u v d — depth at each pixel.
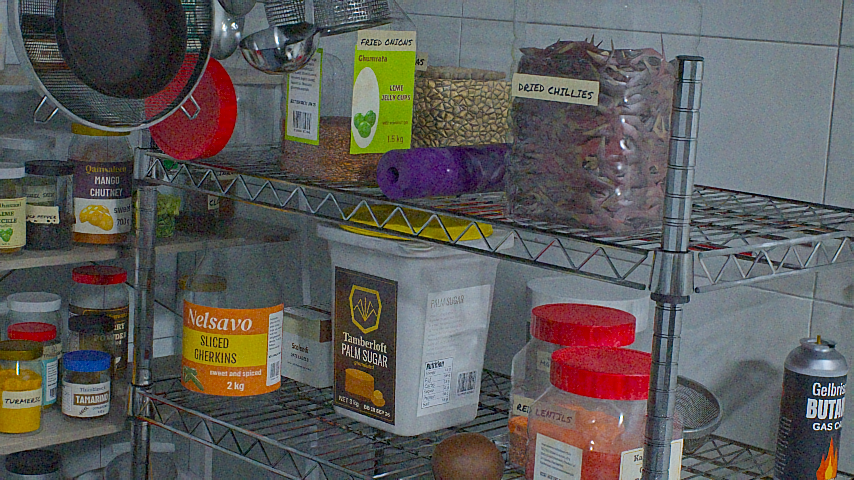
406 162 1.593
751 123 1.864
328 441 2.458
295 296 2.486
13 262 1.932
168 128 1.807
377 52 1.680
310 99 1.692
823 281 1.812
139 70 1.288
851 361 1.794
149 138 1.901
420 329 1.781
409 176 1.592
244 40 1.415
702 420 1.948
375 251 1.790
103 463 2.657
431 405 1.818
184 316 1.883
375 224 1.775
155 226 1.927
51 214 1.982
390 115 1.707
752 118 1.863
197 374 1.867
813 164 1.810
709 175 1.912
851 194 1.778
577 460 1.454
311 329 2.005
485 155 1.683
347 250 1.825
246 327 1.850
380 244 1.764
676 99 1.341
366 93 1.679
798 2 1.807
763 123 1.852
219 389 1.859
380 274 1.792
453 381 1.838
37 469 2.167
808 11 1.799
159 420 2.098
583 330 1.650
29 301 2.141
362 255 1.807
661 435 1.385
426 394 1.808
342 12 1.552
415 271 1.759
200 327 1.856
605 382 1.445
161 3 1.289
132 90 1.268
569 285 1.917
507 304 2.165
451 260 1.791
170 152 1.808
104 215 2.037
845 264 1.561
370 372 1.824
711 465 1.944
